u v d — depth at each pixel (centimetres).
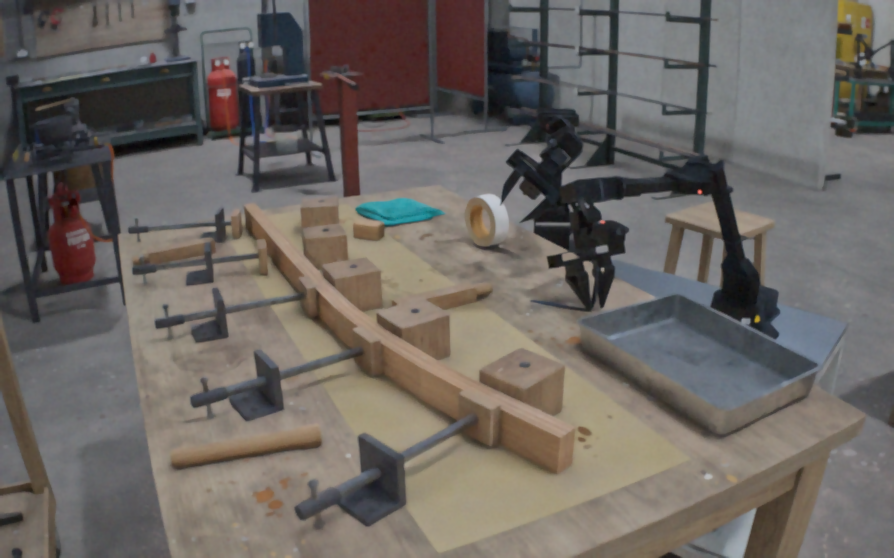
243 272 154.9
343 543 77.3
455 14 756.4
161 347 121.6
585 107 793.9
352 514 81.5
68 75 669.1
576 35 780.5
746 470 87.3
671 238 258.4
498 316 132.5
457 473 89.3
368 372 112.6
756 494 95.7
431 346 115.3
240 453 90.8
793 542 106.2
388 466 81.9
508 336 124.9
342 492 79.6
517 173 142.6
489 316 132.5
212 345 122.4
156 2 705.7
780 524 104.0
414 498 84.7
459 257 161.6
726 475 86.6
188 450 89.1
